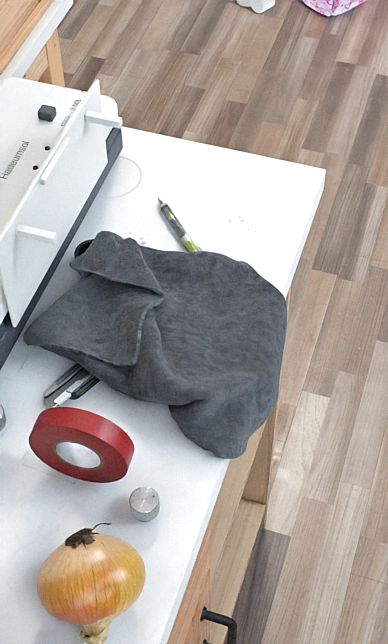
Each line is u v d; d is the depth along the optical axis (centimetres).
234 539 165.8
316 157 241.3
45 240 83.4
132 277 91.9
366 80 260.2
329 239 224.0
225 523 134.9
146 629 75.6
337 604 169.8
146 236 101.7
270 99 255.2
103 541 73.2
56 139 98.9
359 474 185.8
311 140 245.2
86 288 92.9
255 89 257.8
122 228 102.4
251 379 88.6
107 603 70.6
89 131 95.4
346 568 173.9
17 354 92.1
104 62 264.9
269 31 273.8
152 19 277.3
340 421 193.2
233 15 278.6
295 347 204.6
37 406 88.5
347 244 223.0
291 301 212.5
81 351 88.5
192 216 103.5
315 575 173.1
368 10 280.1
